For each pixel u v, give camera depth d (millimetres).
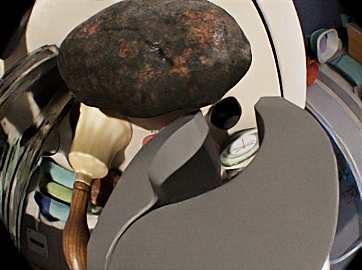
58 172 144
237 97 132
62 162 156
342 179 741
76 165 80
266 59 100
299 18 511
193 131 77
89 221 152
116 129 115
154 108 59
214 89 57
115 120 113
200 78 53
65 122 107
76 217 56
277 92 134
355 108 396
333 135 613
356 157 354
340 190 705
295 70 109
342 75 499
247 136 175
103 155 96
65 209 124
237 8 62
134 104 57
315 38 540
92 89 52
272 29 74
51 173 133
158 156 53
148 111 60
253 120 165
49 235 131
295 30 69
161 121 140
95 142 93
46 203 95
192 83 55
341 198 640
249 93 130
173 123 84
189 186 72
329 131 658
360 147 334
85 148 84
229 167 207
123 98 56
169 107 62
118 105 60
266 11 60
